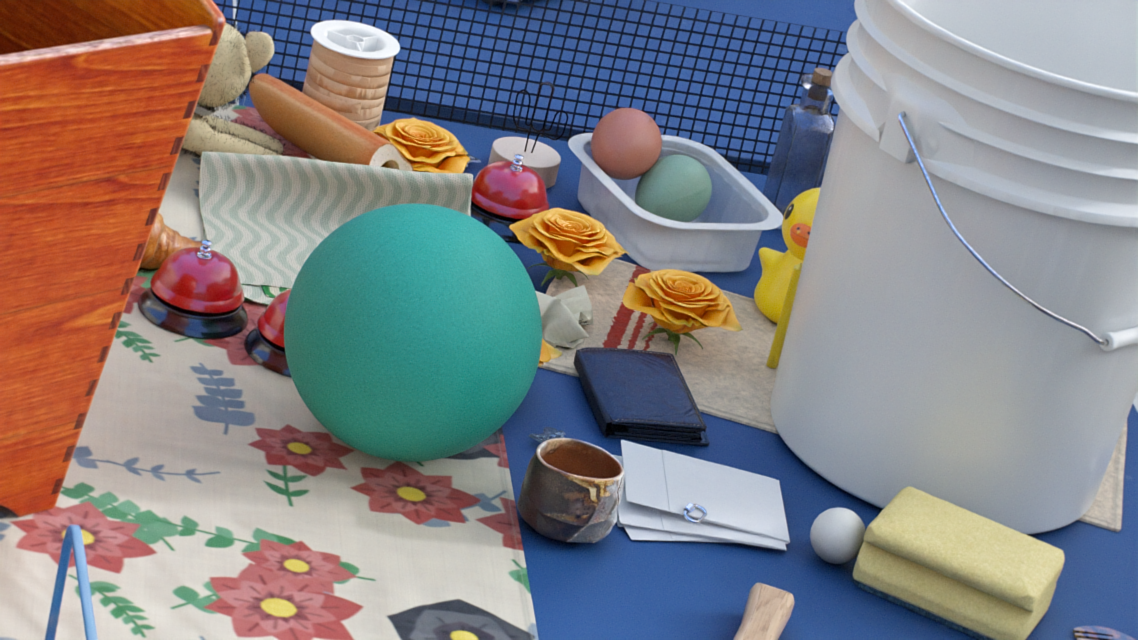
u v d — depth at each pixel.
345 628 2.059
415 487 2.244
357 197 2.591
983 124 2.221
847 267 2.333
